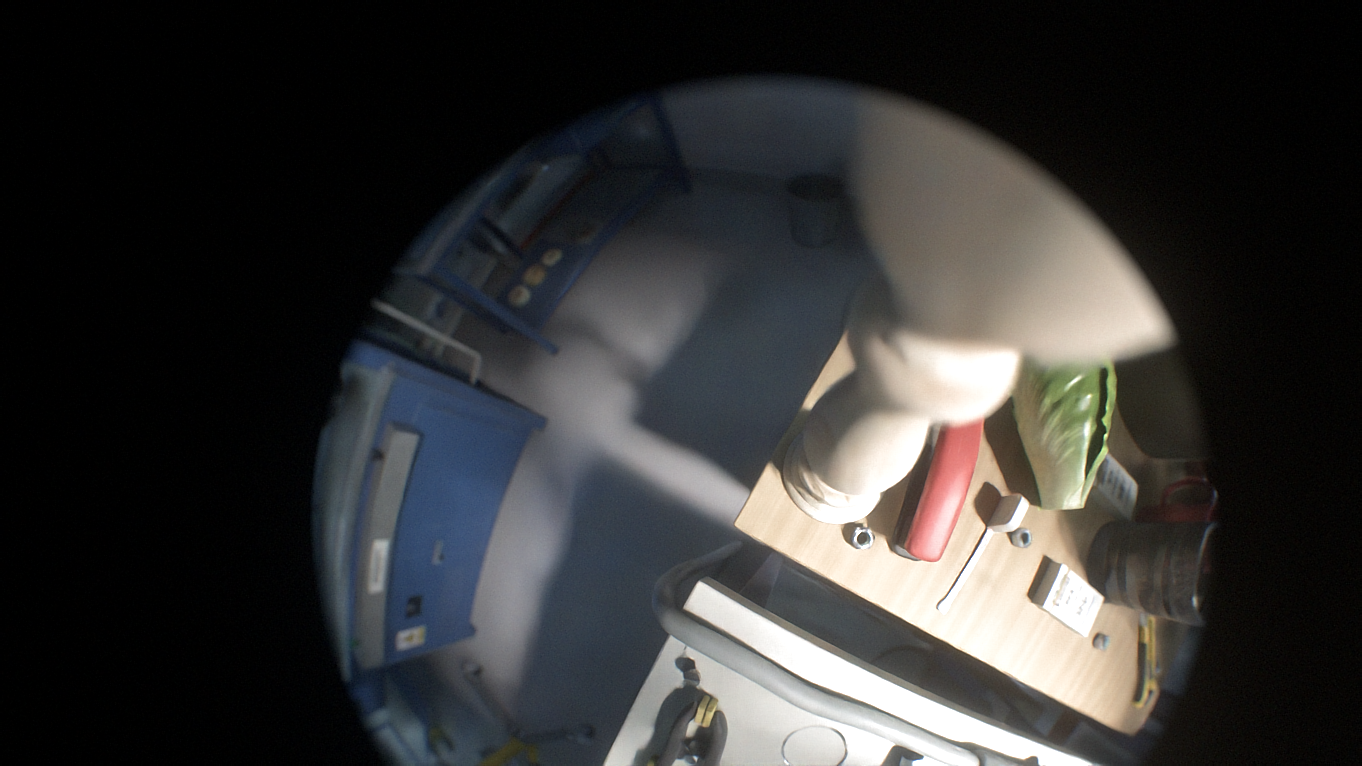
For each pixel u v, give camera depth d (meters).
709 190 1.116
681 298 1.110
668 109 0.671
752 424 1.071
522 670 1.170
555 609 1.146
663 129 0.724
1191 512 0.156
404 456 0.533
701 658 0.262
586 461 1.136
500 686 1.190
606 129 0.562
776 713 0.255
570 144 0.545
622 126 0.776
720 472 1.080
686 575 0.374
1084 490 0.185
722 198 1.107
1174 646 0.216
